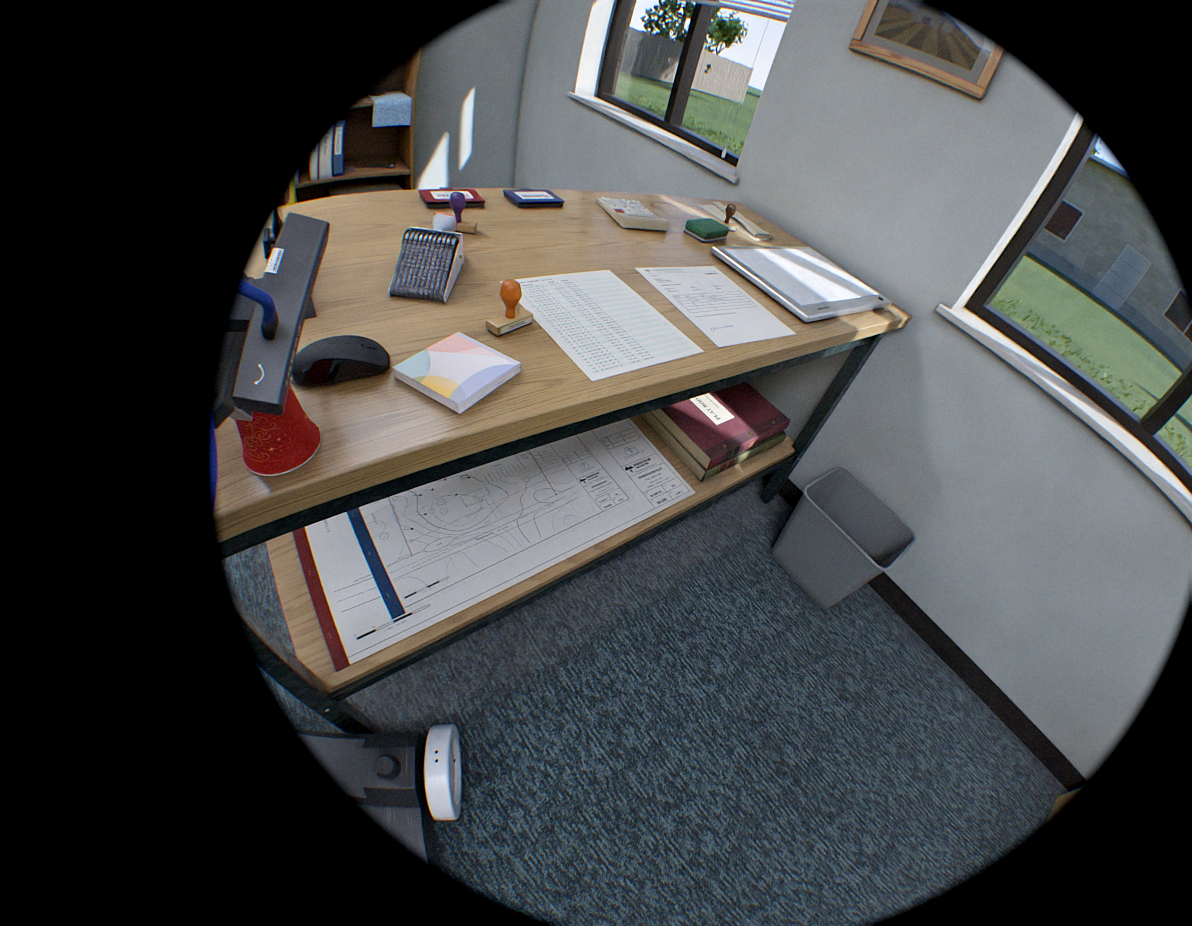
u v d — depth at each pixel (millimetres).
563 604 1247
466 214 816
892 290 1242
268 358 205
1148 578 957
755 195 1458
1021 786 1227
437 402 471
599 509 1125
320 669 681
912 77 991
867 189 1190
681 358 683
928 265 1147
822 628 1456
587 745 1017
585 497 1137
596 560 1052
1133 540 970
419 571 872
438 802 713
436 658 1037
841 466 1572
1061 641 1176
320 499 378
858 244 1267
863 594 1609
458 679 1022
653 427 1402
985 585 1312
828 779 1119
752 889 885
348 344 443
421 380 465
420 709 946
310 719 824
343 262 594
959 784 1194
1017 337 1146
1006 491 1185
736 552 1565
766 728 1175
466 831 805
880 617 1559
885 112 1075
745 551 1580
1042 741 1288
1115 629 1049
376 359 460
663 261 922
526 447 595
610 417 675
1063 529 1098
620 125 1801
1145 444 985
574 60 1867
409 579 853
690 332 747
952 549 1360
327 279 556
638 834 913
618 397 587
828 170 1250
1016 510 1179
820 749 1173
